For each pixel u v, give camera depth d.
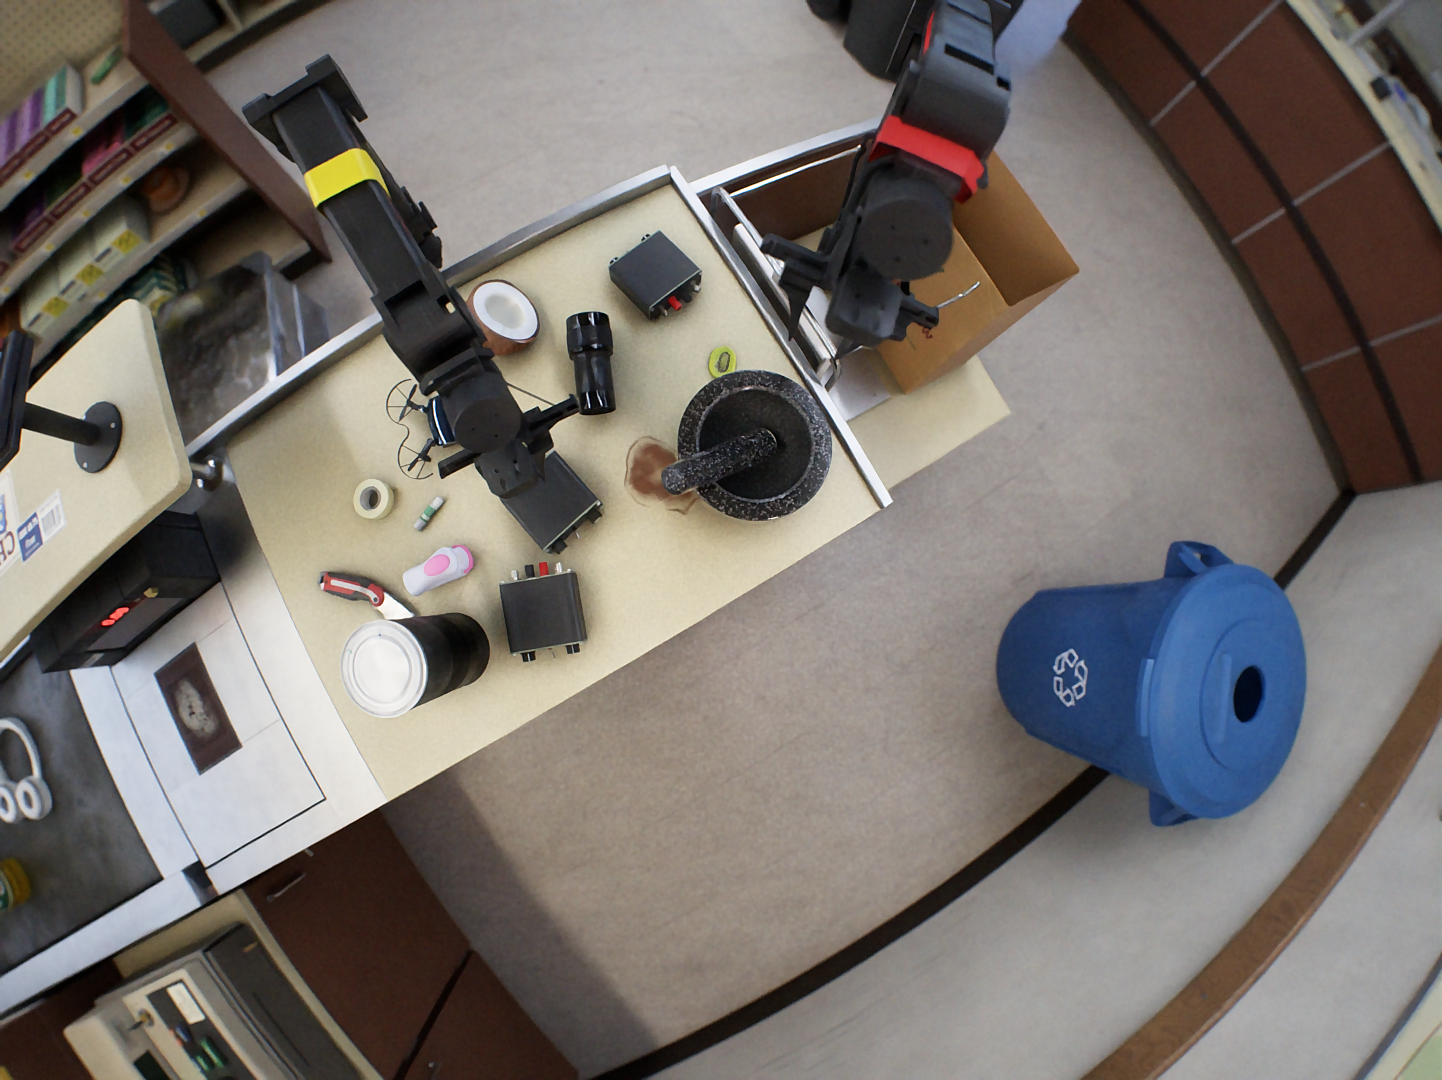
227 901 0.762
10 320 0.914
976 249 0.978
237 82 1.565
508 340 0.679
